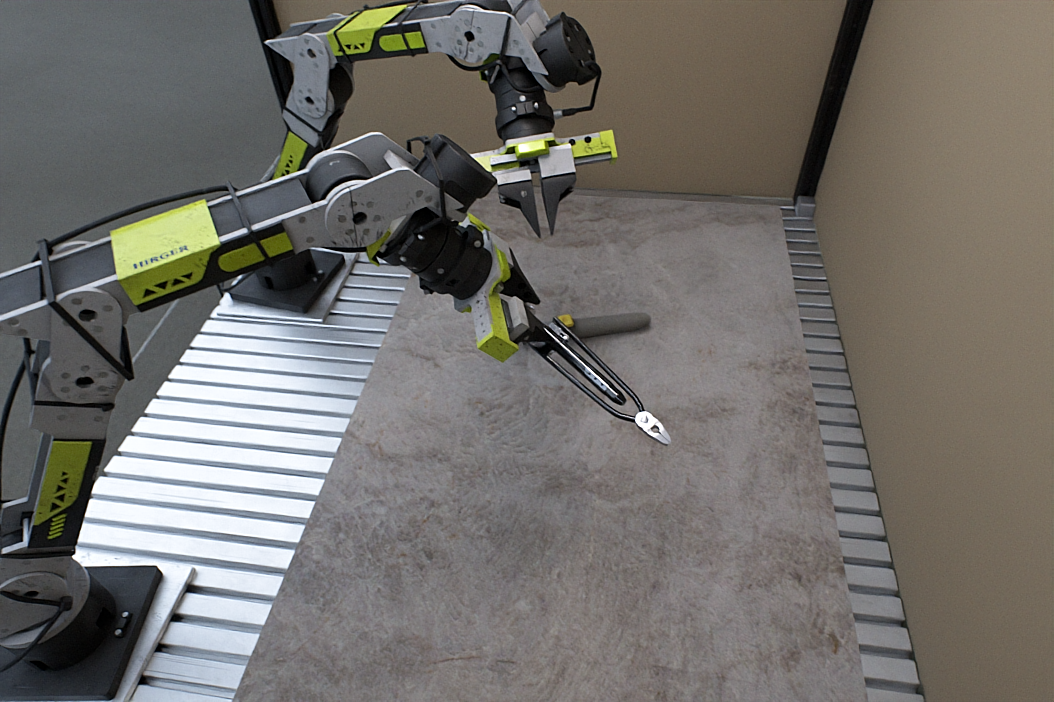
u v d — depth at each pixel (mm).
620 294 1135
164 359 2276
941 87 772
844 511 854
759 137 1235
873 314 922
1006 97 633
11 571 630
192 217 545
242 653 750
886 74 949
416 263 624
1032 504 544
